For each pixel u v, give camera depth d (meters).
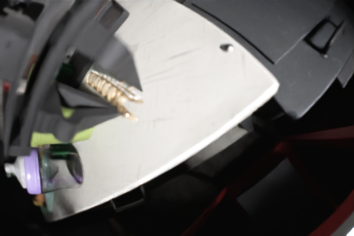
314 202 0.484
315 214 0.443
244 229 0.712
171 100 0.127
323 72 0.191
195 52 0.122
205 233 0.852
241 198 0.594
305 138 0.264
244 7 0.311
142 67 0.156
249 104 0.091
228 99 0.100
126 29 0.198
